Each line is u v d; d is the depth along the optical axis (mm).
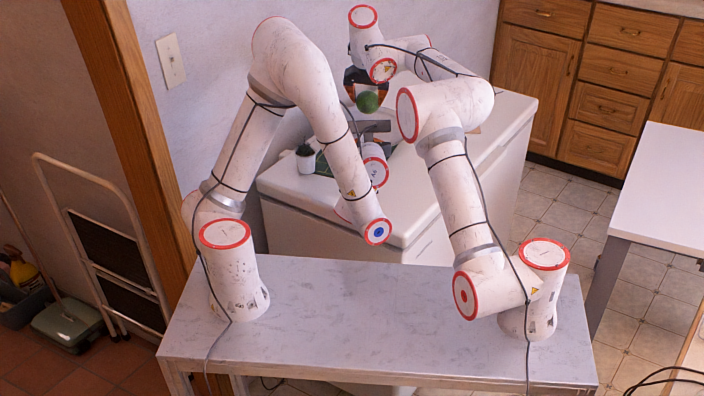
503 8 3104
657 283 2970
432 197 1865
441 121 1374
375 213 1563
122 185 1991
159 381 2503
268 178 1904
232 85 1782
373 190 1534
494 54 3270
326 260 1724
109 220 2174
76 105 1841
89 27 1432
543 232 3209
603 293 2195
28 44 1773
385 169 1593
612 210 3347
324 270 1697
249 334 1533
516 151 2313
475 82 1410
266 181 1897
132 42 1451
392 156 2005
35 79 1861
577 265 3044
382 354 1502
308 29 1964
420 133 1393
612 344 2703
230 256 1426
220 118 1793
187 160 1750
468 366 1484
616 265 2097
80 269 2545
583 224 3260
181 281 1962
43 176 2055
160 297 2172
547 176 3546
